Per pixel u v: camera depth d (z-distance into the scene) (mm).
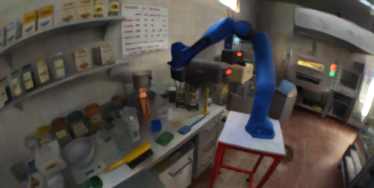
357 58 1568
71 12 420
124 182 481
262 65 624
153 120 891
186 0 1283
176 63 890
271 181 1231
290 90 2050
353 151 812
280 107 2252
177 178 943
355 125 1582
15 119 288
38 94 473
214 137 1218
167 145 717
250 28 551
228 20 631
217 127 1203
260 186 772
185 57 756
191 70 1460
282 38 3173
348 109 1781
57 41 511
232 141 740
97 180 432
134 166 550
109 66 700
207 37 684
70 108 719
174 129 854
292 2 2413
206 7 1581
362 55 1377
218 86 1429
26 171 280
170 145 719
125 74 1052
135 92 1186
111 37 845
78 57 551
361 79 1312
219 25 657
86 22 500
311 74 2292
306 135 1911
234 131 826
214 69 1273
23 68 264
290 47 2486
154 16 1057
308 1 1890
